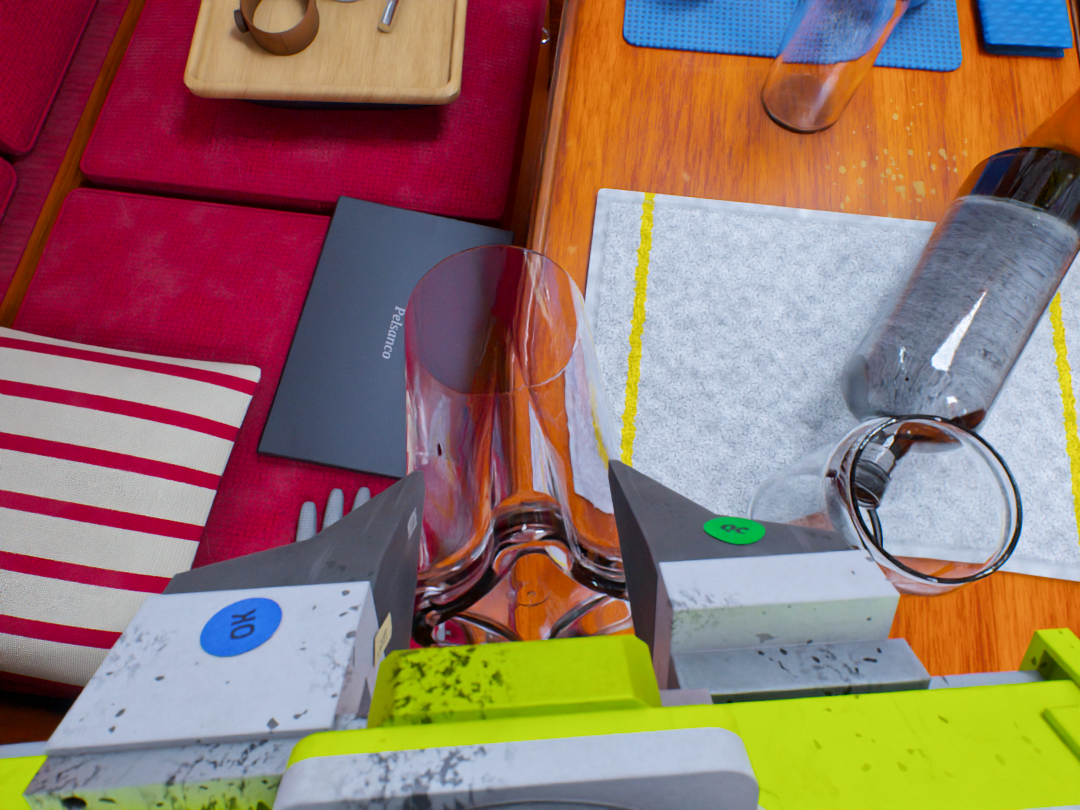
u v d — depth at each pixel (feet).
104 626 1.834
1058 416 1.322
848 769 0.296
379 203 2.511
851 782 0.291
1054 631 0.357
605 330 1.378
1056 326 1.384
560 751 0.235
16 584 1.817
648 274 1.420
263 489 2.209
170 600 0.354
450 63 2.529
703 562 0.369
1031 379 1.347
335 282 2.389
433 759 0.234
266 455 2.218
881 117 1.569
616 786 0.228
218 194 2.677
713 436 1.307
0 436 1.943
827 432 1.310
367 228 2.470
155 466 1.956
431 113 2.717
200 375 2.111
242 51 2.535
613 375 1.347
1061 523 1.256
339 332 2.333
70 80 2.762
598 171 1.519
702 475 1.282
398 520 0.452
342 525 0.448
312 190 2.645
